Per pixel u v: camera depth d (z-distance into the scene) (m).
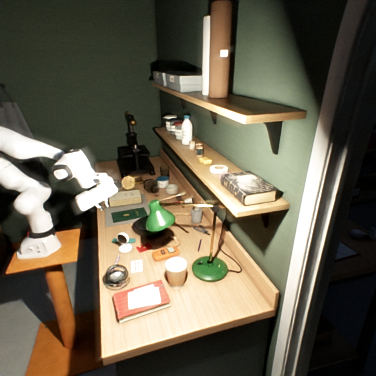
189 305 1.191
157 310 1.166
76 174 1.314
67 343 1.976
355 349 2.013
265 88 1.066
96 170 2.667
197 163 1.415
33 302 2.394
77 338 2.016
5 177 1.436
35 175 2.752
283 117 0.856
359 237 1.617
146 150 2.628
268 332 1.264
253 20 1.088
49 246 1.621
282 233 1.085
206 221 1.805
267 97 1.061
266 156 1.116
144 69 2.679
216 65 1.132
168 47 2.270
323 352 1.808
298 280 1.018
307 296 1.061
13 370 1.914
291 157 0.971
